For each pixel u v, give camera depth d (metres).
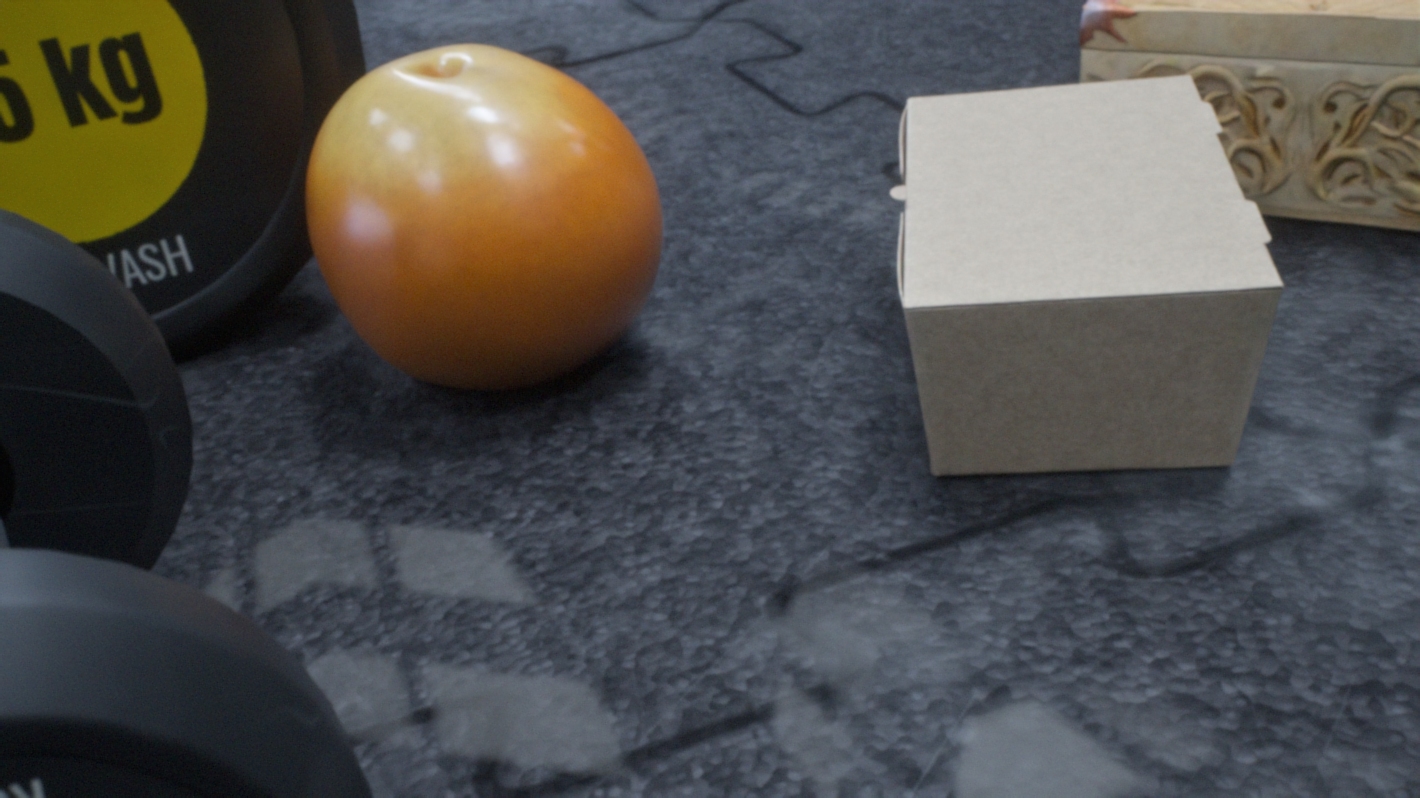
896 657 0.346
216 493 0.452
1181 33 0.485
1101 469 0.393
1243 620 0.340
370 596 0.396
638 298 0.459
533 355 0.446
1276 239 0.492
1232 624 0.339
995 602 0.357
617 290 0.445
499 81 0.434
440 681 0.362
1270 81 0.477
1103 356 0.369
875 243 0.532
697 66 0.726
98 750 0.202
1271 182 0.494
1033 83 0.642
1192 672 0.328
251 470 0.461
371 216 0.427
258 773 0.217
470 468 0.443
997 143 0.444
